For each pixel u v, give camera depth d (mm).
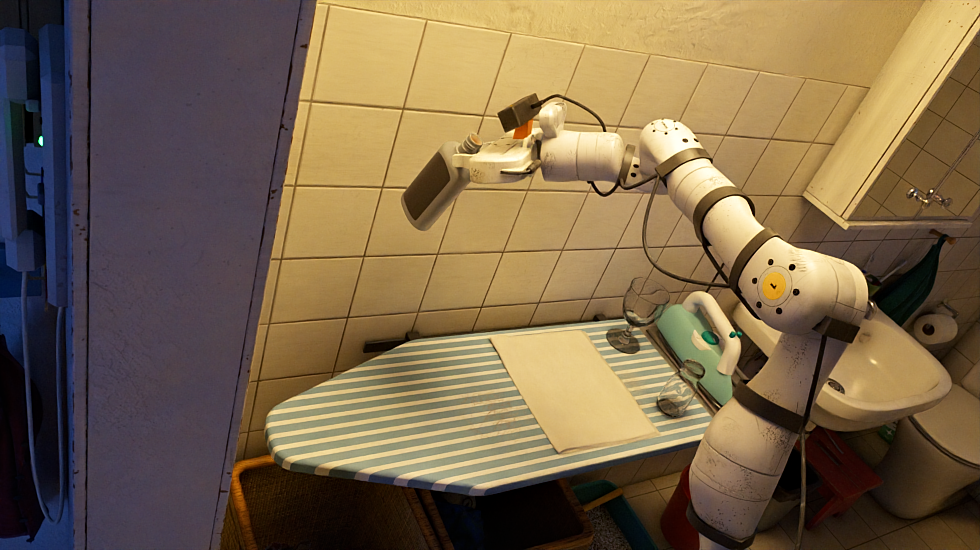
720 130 1550
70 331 575
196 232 557
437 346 1462
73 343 572
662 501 2523
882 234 2178
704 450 831
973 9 1500
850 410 1818
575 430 1390
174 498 741
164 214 536
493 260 1497
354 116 1143
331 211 1240
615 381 1542
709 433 831
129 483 699
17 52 524
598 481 2328
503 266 1522
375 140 1188
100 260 537
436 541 1492
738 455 796
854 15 1512
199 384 658
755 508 808
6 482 1146
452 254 1433
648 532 2396
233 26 473
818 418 1899
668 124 998
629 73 1337
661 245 1721
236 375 671
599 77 1311
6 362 1047
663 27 1308
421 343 1455
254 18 475
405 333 1520
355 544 1821
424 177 1153
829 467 2598
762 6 1382
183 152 512
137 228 534
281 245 1239
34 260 625
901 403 1886
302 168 1161
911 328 2771
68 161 496
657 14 1283
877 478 2632
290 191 1179
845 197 1751
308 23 493
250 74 498
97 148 484
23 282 655
